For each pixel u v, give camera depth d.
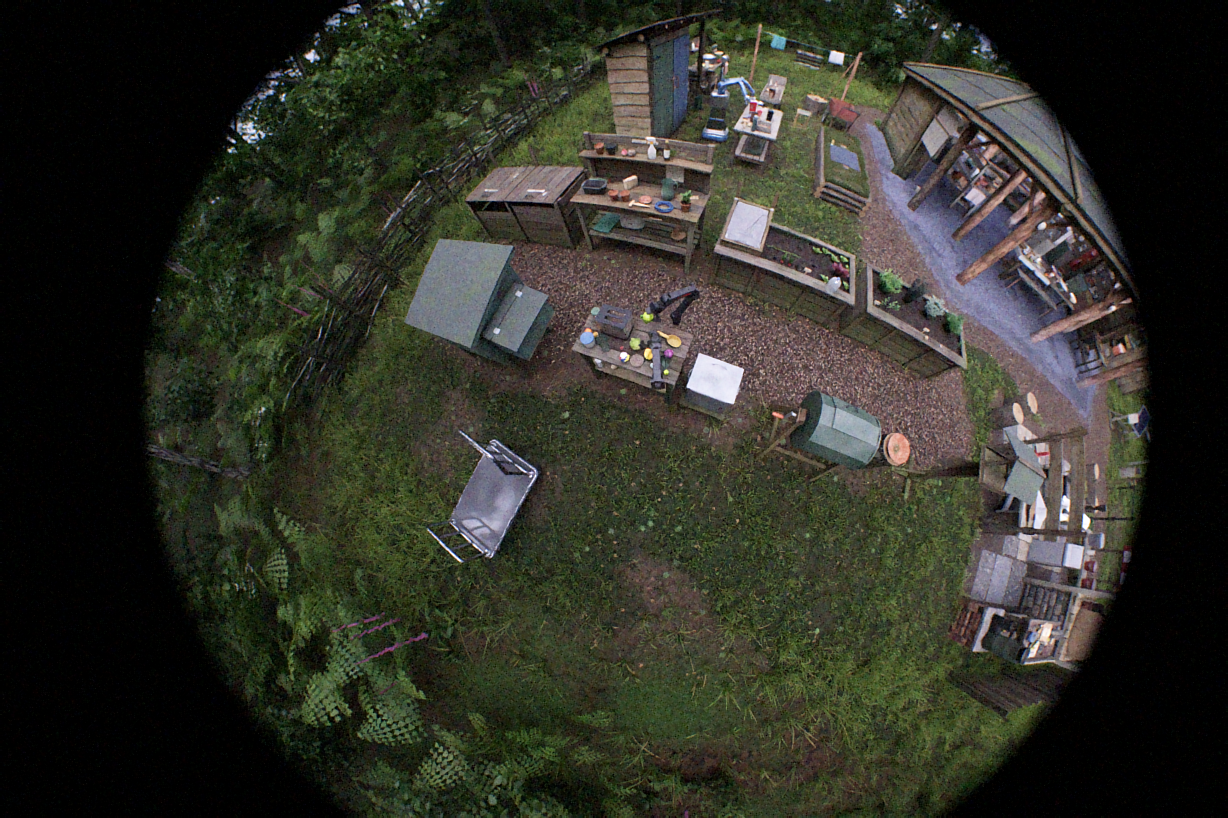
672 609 2.302
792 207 3.415
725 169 3.709
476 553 2.519
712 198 3.460
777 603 2.236
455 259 1.965
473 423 2.871
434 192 3.350
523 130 4.159
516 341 2.095
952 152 2.082
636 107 2.973
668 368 2.090
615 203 2.443
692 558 2.414
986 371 2.597
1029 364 2.540
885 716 1.657
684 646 2.194
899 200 3.508
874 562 2.227
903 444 2.058
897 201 3.493
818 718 1.797
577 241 3.336
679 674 2.114
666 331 2.165
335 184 3.647
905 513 2.313
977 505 2.195
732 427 2.687
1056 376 2.423
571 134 4.334
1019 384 2.486
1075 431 1.083
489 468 2.439
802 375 2.769
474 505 2.361
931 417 2.532
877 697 1.620
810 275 2.458
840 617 2.122
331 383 2.941
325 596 1.739
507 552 2.512
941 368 2.373
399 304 3.427
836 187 3.128
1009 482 1.076
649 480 2.618
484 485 2.402
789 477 2.530
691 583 2.339
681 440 2.690
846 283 2.421
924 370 2.581
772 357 2.836
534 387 2.920
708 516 2.500
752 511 2.482
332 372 2.941
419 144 3.866
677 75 2.952
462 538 2.528
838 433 1.640
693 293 1.824
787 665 2.044
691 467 2.623
